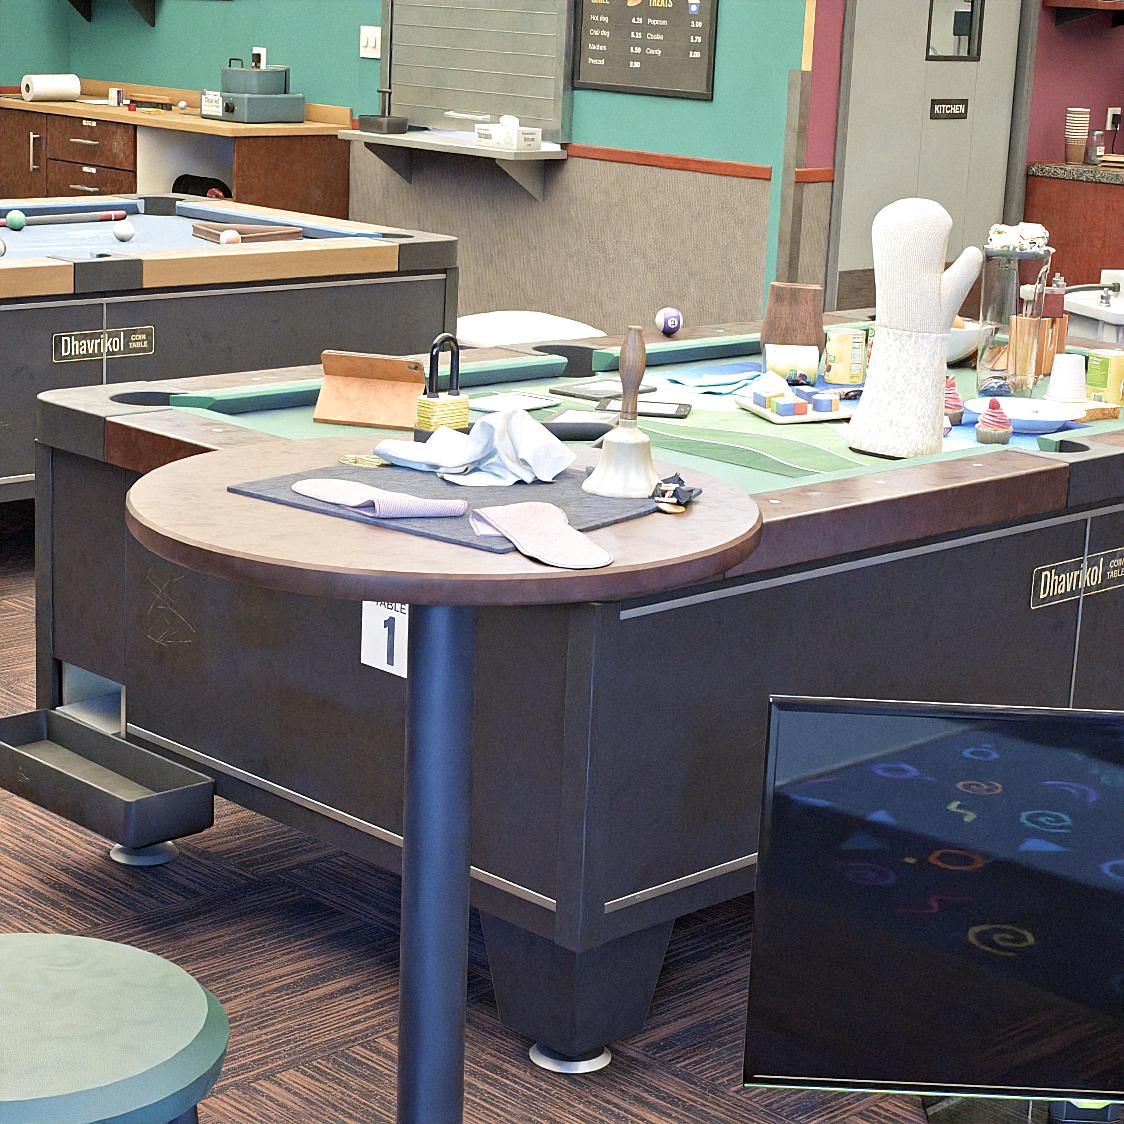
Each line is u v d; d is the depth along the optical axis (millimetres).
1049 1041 3349
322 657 3614
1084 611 4051
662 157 8509
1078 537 3992
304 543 2108
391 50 9373
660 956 3491
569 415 4289
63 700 4169
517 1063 3511
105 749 4051
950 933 3312
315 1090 3397
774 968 3327
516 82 8916
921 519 3634
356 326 6489
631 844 3338
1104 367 4678
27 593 5937
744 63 8199
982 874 3292
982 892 3298
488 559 2078
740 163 8264
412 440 2566
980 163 8884
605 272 8788
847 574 3565
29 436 5831
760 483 3837
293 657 3663
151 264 5957
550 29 8757
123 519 3932
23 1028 1830
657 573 2095
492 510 2192
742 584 3397
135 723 3987
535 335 6760
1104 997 3333
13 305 5723
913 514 3617
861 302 8547
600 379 4686
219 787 3844
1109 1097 3364
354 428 4131
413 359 4123
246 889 4118
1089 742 3247
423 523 2182
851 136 8328
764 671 3471
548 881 3328
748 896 4194
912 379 4046
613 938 3351
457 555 2087
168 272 5998
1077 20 9090
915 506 3617
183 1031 1845
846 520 3504
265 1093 3381
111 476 3940
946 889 3298
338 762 3620
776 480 3866
